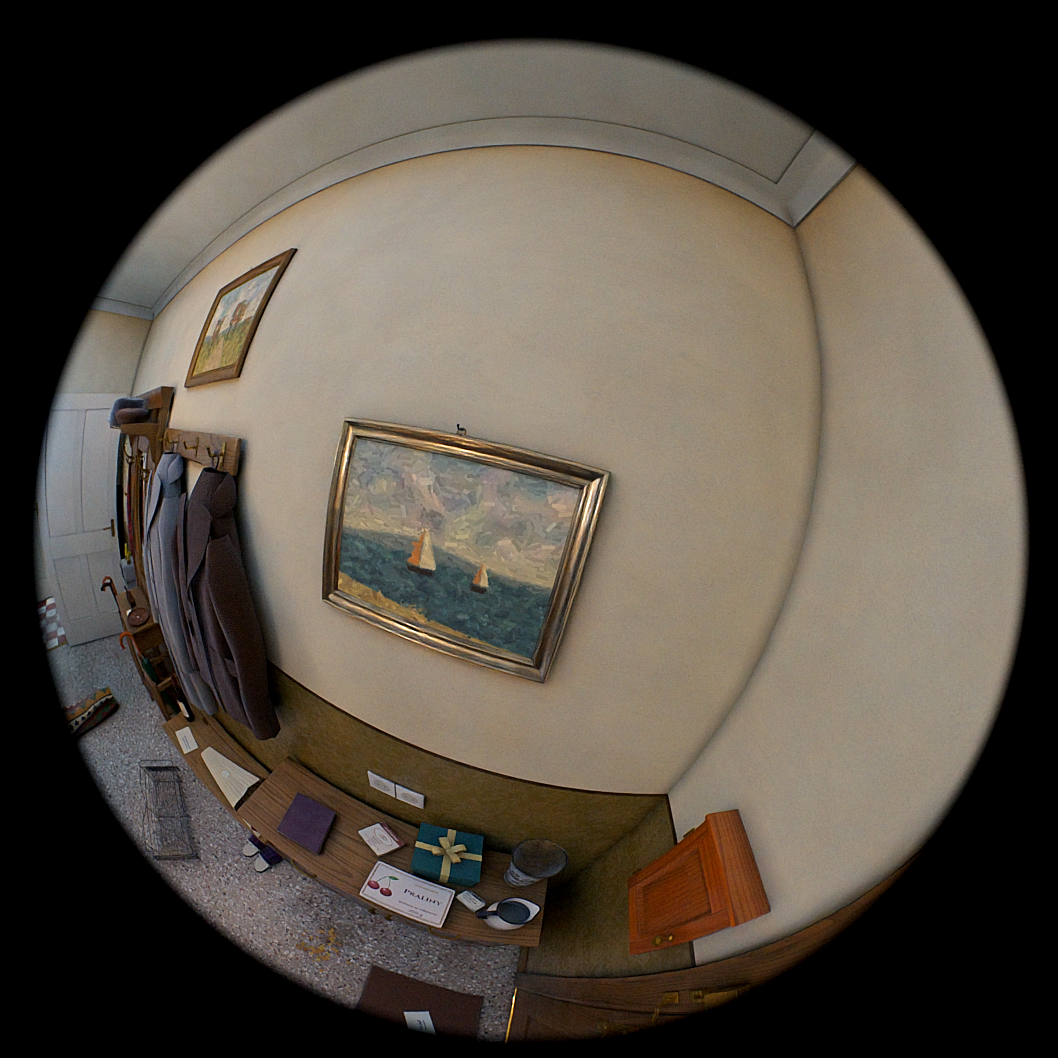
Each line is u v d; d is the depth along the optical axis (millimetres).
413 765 622
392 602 536
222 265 424
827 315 297
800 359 377
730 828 276
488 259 415
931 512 127
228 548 479
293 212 377
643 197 339
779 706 370
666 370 427
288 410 502
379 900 320
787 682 377
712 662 499
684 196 318
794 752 276
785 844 163
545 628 505
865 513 273
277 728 614
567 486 471
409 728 595
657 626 498
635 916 247
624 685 522
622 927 284
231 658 502
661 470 457
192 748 547
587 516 470
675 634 497
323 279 440
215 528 456
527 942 294
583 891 568
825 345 335
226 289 439
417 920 300
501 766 588
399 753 619
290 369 486
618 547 483
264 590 586
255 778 672
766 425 419
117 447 611
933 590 113
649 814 583
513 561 499
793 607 431
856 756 150
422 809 668
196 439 509
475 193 373
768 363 394
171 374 541
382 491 503
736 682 501
